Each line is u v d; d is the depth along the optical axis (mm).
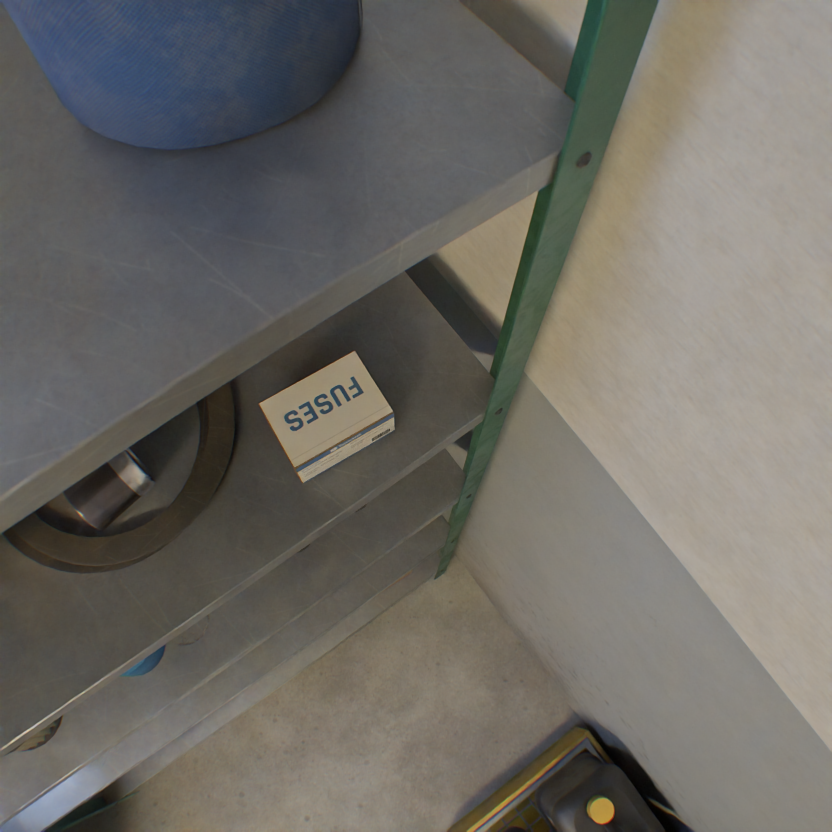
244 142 305
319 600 901
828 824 691
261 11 249
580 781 1351
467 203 295
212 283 276
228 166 300
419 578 1692
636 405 563
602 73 266
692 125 338
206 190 294
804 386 376
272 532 588
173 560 575
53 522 583
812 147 284
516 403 803
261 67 273
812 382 368
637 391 549
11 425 251
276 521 591
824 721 571
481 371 650
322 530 599
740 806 936
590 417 653
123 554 565
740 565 556
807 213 307
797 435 405
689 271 410
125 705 833
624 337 520
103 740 815
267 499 598
